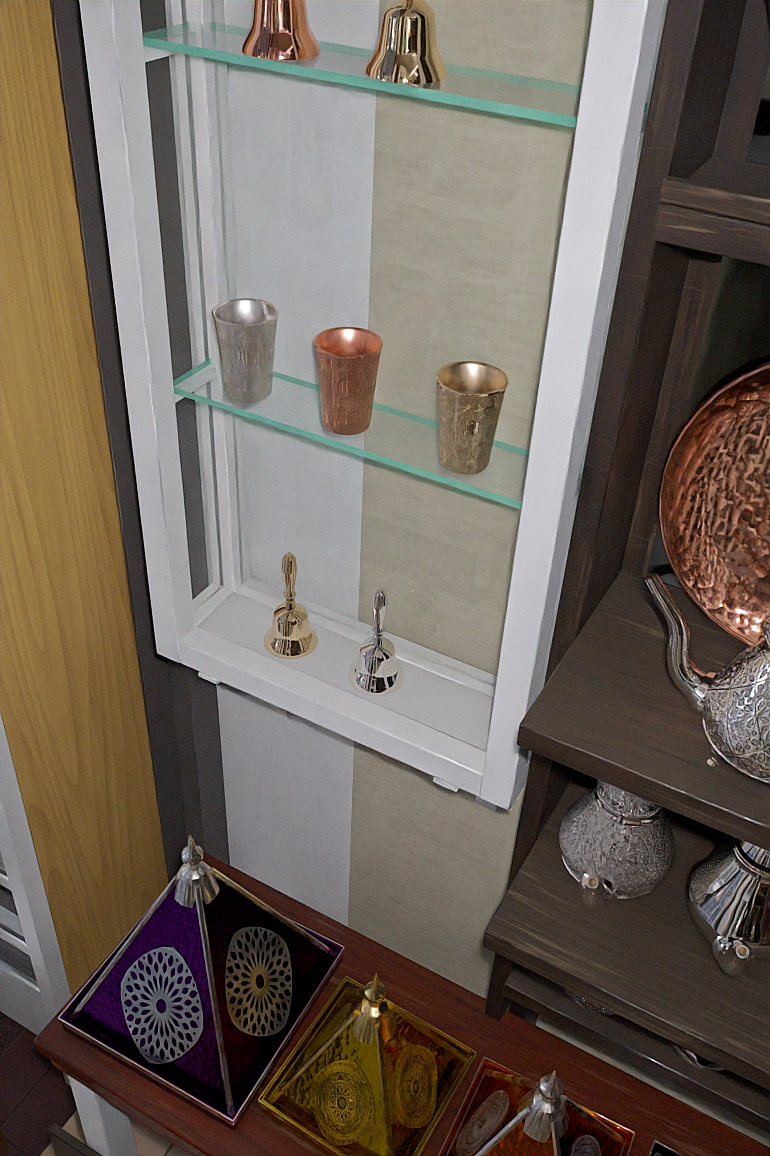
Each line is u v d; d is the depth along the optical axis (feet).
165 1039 3.627
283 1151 3.512
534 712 2.520
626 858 2.932
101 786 4.518
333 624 3.650
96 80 2.518
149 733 4.443
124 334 2.914
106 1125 4.036
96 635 4.127
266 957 3.731
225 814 4.786
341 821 4.377
